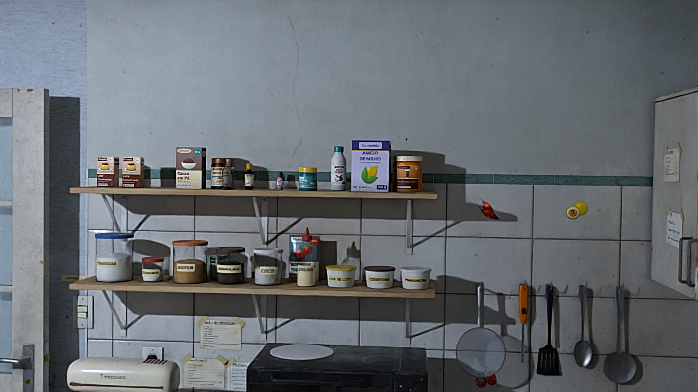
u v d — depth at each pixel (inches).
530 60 110.50
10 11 115.88
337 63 112.53
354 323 113.40
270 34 113.12
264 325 114.22
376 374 95.29
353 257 113.14
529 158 110.89
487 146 111.28
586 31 109.82
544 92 110.48
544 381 111.62
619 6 109.40
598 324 110.83
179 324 115.32
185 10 113.94
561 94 110.32
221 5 113.53
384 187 105.01
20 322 111.10
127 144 115.14
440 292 112.35
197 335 115.17
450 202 111.89
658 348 110.31
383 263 112.84
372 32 112.03
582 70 110.01
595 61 109.85
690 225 94.06
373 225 112.80
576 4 109.82
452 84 111.40
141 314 115.70
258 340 114.51
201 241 109.48
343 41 112.38
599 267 110.60
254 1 113.16
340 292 103.06
